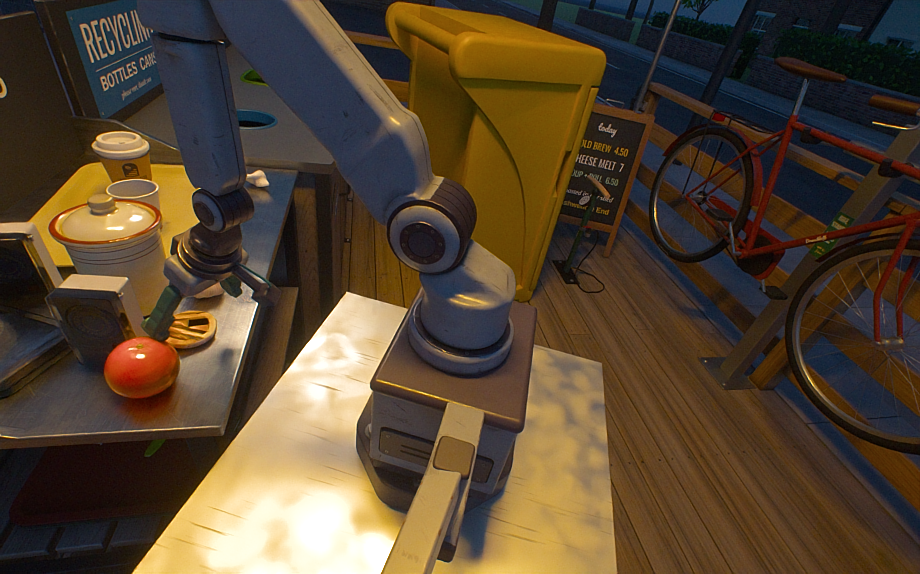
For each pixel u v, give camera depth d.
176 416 0.548
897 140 1.547
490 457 0.460
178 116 0.399
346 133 0.366
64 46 0.946
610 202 2.934
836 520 1.671
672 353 2.321
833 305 1.870
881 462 1.716
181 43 0.354
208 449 0.580
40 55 0.897
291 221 1.228
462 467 0.274
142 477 0.819
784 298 1.877
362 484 0.559
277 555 0.479
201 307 0.708
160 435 0.535
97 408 0.539
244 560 0.469
